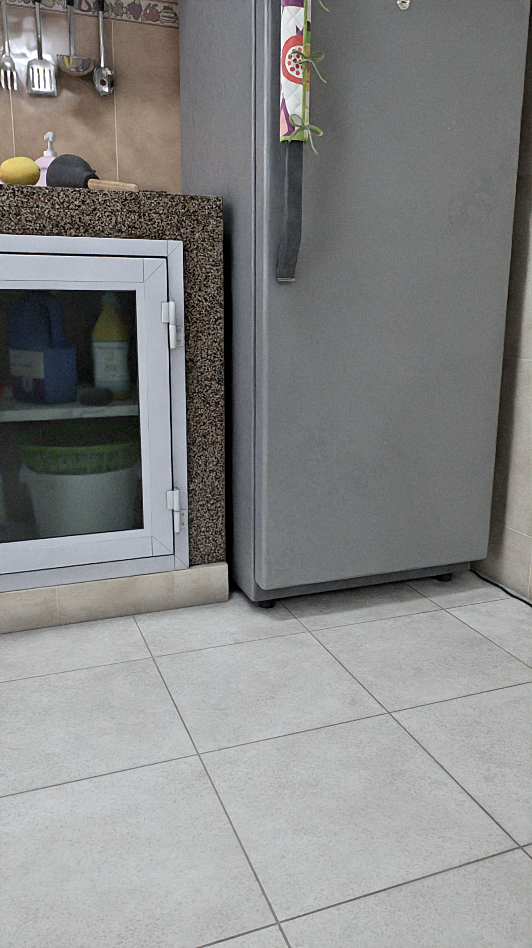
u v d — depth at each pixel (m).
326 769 1.076
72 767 1.077
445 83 1.430
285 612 1.618
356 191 1.411
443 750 1.124
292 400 1.456
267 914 0.821
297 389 1.455
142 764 1.085
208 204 1.488
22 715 1.211
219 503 1.636
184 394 1.537
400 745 1.136
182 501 1.585
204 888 0.857
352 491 1.550
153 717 1.207
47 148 1.816
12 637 1.490
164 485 1.554
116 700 1.258
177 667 1.372
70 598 1.539
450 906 0.834
